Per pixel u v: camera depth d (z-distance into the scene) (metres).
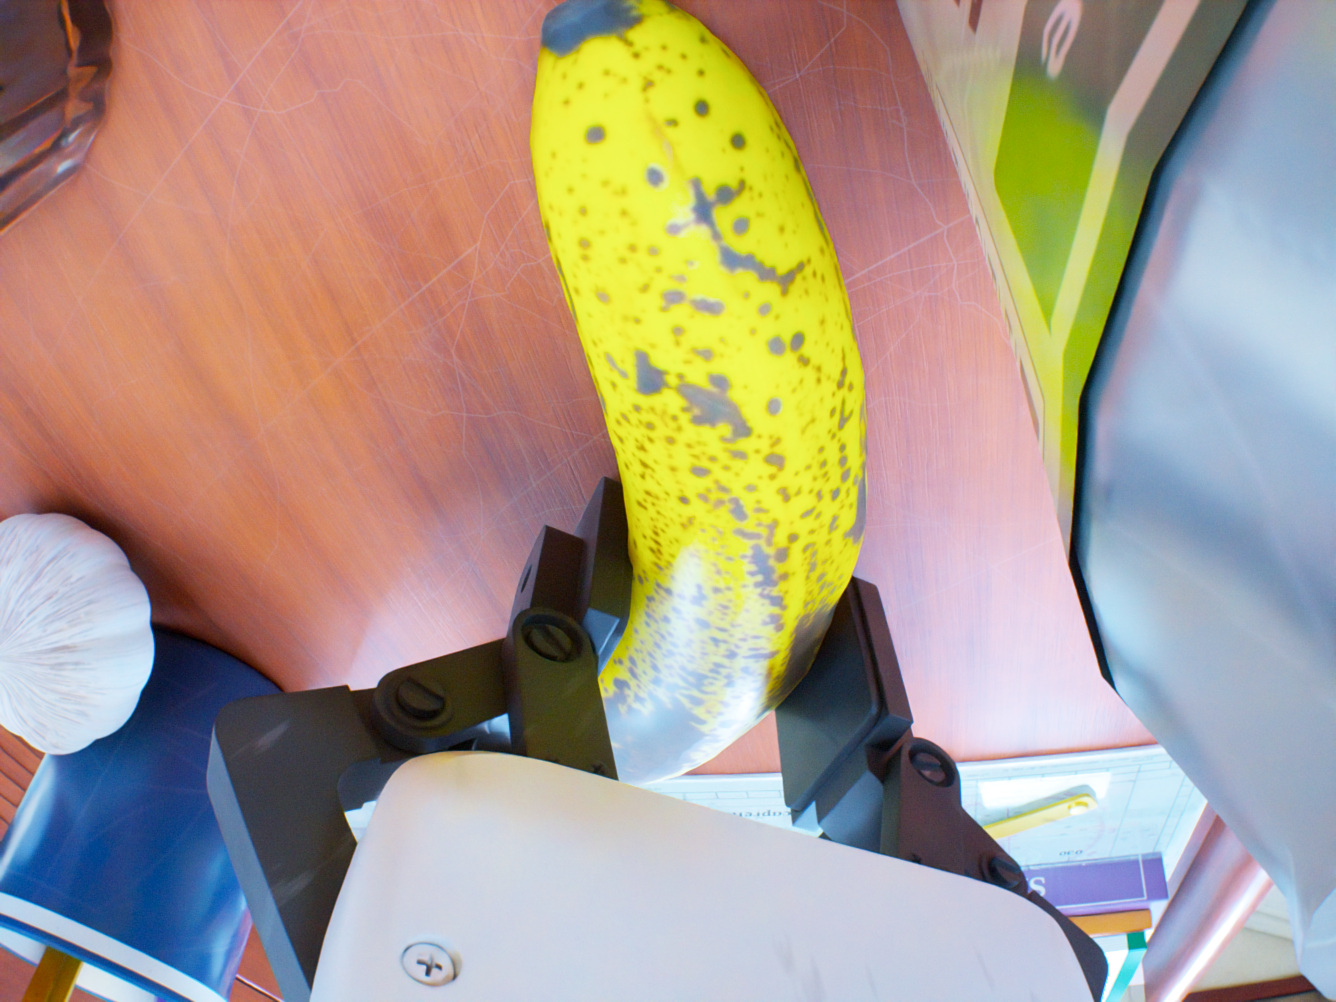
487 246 0.141
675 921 0.089
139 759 0.208
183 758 0.214
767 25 0.111
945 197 0.126
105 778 0.201
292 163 0.133
